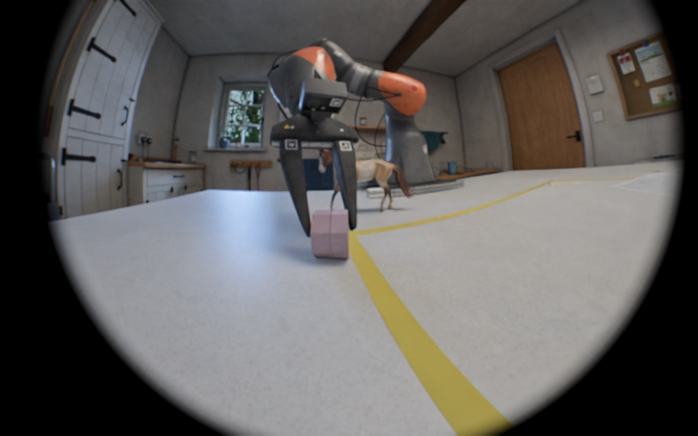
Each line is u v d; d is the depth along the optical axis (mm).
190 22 1073
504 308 77
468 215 312
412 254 192
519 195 389
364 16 1402
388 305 108
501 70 1782
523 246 151
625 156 543
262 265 160
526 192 405
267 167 1656
